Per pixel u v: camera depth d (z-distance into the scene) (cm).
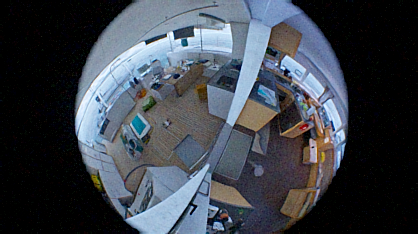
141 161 127.0
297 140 147.9
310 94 131.9
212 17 73.5
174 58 334.5
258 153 146.7
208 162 141.7
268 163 130.7
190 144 150.7
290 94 138.2
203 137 171.0
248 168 131.0
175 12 34.1
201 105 218.6
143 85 267.5
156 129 178.2
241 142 163.5
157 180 50.9
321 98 94.4
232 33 136.7
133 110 214.5
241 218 27.8
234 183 115.8
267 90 121.4
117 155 113.4
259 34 36.1
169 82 164.8
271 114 109.8
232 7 30.7
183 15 52.2
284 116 156.5
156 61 265.2
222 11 47.2
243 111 139.5
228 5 27.2
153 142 158.7
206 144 162.8
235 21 101.9
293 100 125.9
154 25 51.9
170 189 49.2
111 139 129.6
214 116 199.6
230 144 161.9
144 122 178.8
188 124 187.9
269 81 145.6
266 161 134.1
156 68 218.4
